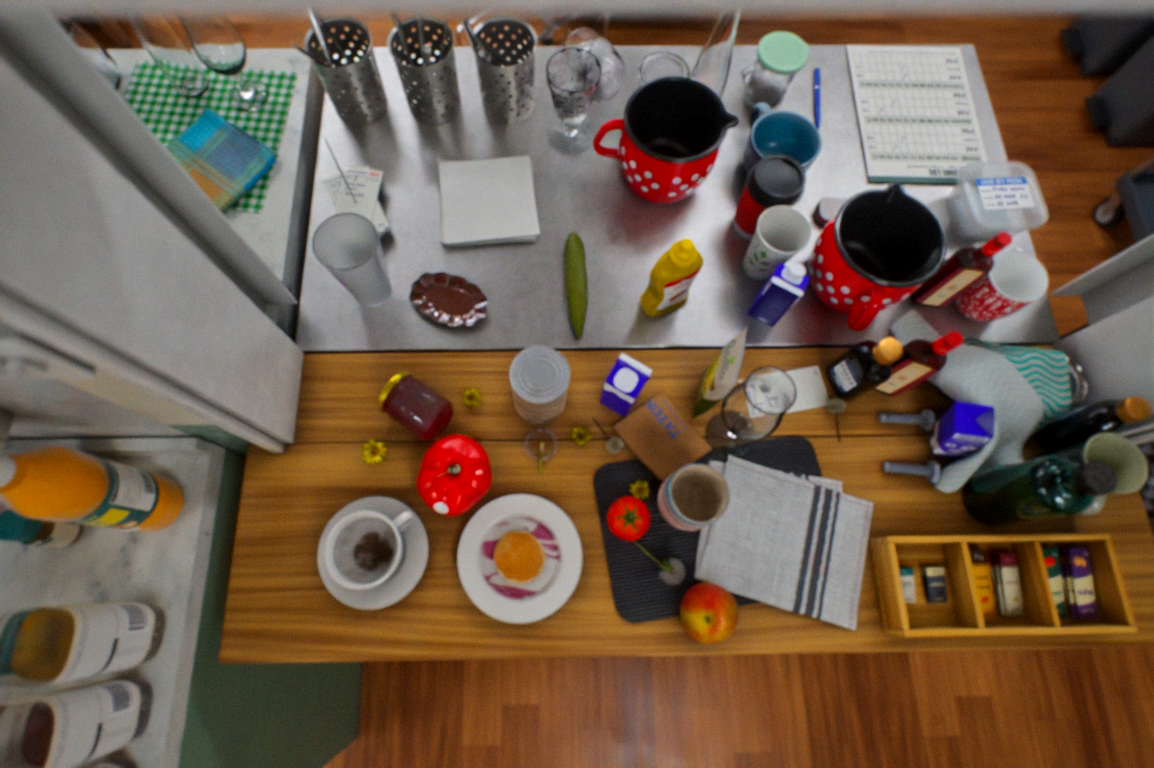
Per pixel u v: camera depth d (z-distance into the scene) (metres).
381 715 1.589
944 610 0.819
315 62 0.944
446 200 1.005
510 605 0.811
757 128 1.001
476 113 1.075
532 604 0.811
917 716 1.595
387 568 0.819
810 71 1.109
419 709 1.593
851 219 0.952
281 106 1.075
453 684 1.612
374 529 0.836
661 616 0.819
